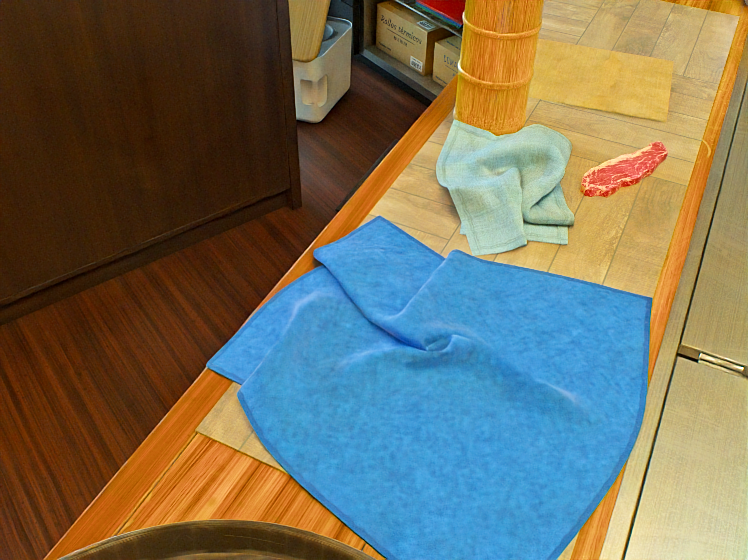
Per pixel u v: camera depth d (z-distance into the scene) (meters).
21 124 1.708
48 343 1.978
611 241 0.762
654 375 0.635
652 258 0.743
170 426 0.595
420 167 0.852
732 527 0.533
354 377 0.617
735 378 0.633
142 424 1.794
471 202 0.776
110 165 1.909
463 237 0.764
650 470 0.567
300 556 0.494
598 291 0.705
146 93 1.854
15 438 1.760
